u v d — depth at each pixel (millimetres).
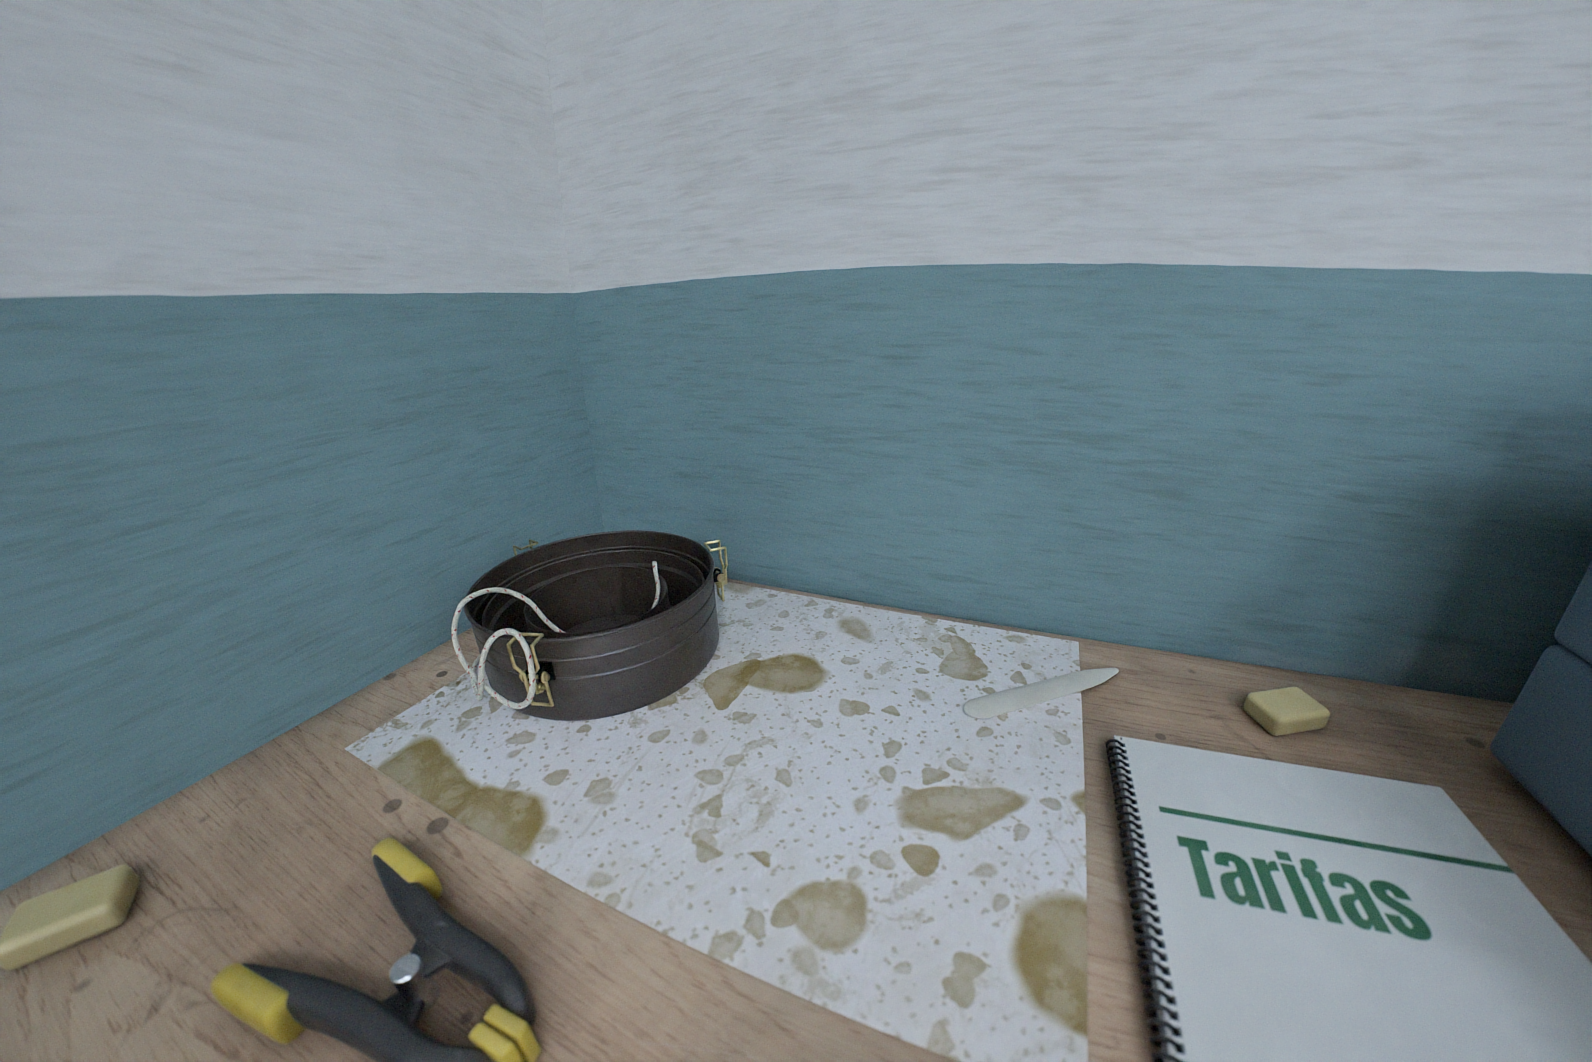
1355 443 360
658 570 554
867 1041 202
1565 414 301
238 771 332
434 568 484
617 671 386
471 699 416
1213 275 364
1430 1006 183
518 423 554
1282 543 403
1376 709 365
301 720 384
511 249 512
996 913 251
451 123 432
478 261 482
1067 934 238
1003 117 381
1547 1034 167
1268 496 396
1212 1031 186
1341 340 344
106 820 279
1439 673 381
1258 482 396
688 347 558
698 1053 198
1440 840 253
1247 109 321
